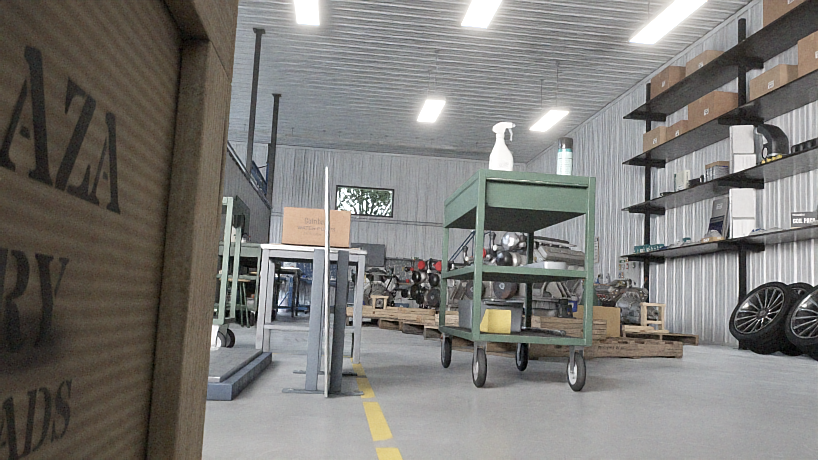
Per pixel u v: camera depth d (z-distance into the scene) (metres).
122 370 0.336
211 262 0.464
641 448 1.574
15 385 0.222
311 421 1.704
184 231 0.403
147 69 0.347
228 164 8.009
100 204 0.291
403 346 5.001
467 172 18.129
